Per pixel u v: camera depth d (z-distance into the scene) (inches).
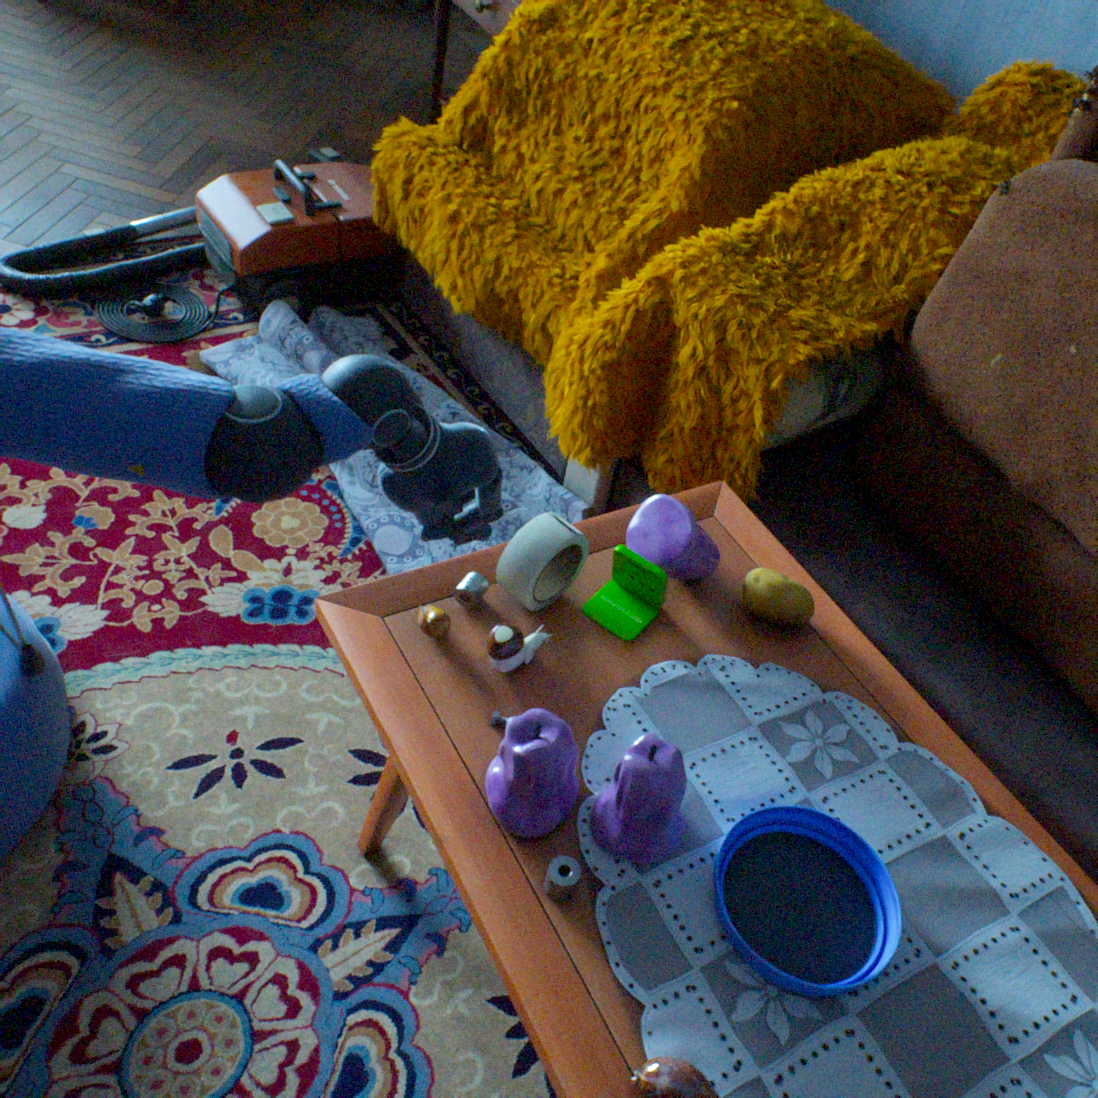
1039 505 55.71
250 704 66.80
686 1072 35.39
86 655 67.33
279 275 90.80
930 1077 38.16
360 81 130.36
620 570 50.55
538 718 40.10
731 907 40.91
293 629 71.36
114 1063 52.40
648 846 40.80
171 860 59.28
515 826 41.13
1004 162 70.29
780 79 73.52
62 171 104.45
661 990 38.35
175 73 122.20
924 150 69.34
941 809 46.09
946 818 45.86
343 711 67.58
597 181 77.34
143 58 122.99
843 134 75.37
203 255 97.52
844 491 68.51
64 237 97.35
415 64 136.62
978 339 57.48
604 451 69.92
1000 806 46.92
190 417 30.65
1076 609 55.37
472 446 37.82
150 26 128.57
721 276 63.17
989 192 66.13
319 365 86.41
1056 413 54.30
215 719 65.67
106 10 128.91
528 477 84.56
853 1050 38.29
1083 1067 39.64
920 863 44.04
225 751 64.29
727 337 61.62
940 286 59.98
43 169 104.03
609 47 78.44
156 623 69.85
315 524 78.38
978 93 75.31
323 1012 55.25
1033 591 57.37
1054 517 55.16
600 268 73.56
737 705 47.92
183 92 119.69
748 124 71.56
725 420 63.03
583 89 78.86
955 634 61.21
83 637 68.21
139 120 113.76
